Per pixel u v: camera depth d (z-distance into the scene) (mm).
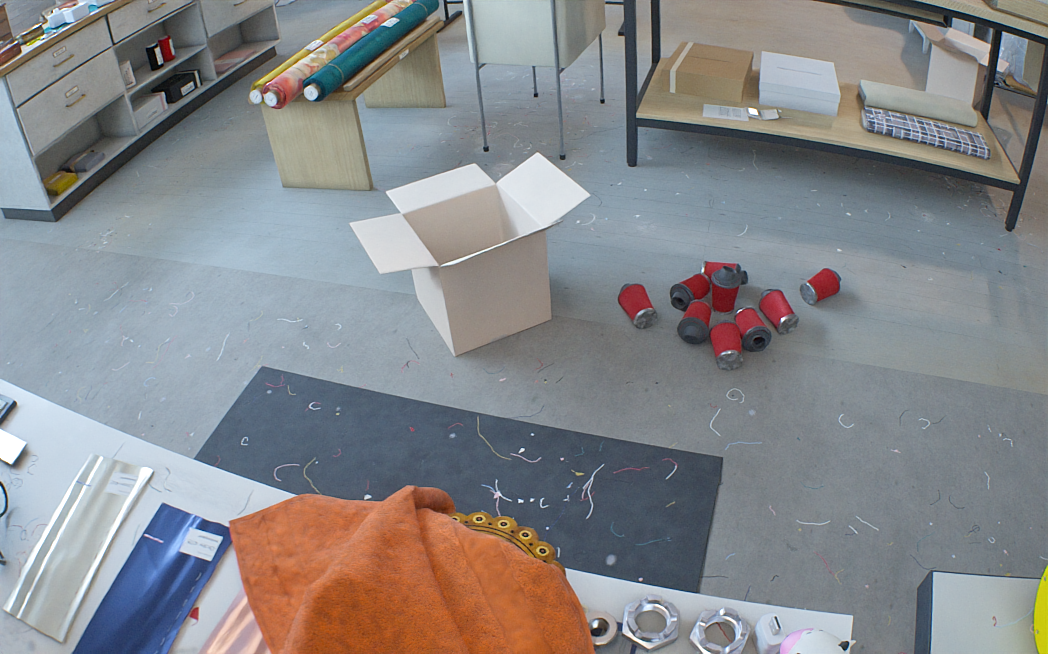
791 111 2545
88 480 697
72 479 702
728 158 2751
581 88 3407
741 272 2059
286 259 2458
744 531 1474
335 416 1850
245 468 1730
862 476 1536
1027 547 1277
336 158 2709
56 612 560
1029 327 1841
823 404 1726
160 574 602
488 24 2552
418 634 457
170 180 3129
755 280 2138
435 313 2026
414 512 549
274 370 2008
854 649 1206
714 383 1827
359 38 2756
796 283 2110
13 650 521
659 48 2996
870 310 1983
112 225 2865
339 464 1723
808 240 2281
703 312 1935
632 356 1933
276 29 4368
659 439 1704
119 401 1964
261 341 2122
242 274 2417
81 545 626
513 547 513
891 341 1872
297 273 2382
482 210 2118
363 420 1831
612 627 525
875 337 1892
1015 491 1406
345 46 2671
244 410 1891
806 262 2188
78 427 768
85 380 2054
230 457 1761
